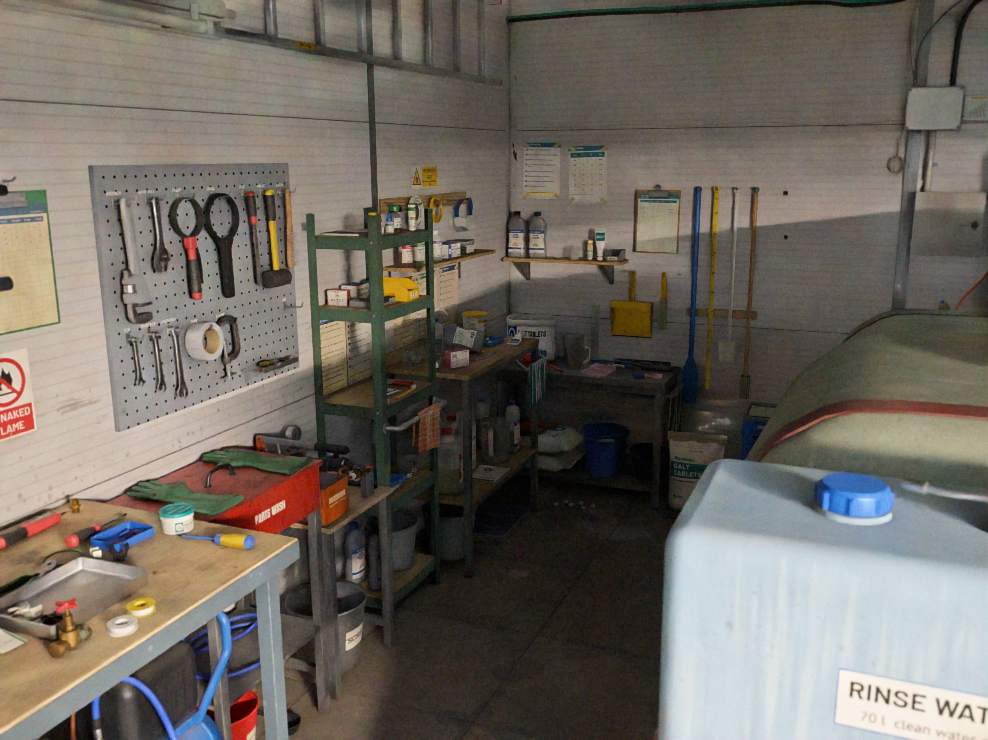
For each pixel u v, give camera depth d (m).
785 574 1.003
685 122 4.625
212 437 2.926
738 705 1.057
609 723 2.946
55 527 2.239
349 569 3.630
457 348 4.305
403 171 3.939
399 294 3.496
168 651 2.011
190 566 2.021
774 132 4.474
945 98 4.075
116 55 2.439
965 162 4.187
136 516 2.305
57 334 2.337
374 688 3.148
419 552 4.229
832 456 1.306
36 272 2.257
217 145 2.835
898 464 1.261
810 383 1.640
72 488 2.421
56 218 2.305
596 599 3.771
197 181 2.737
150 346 2.614
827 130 4.381
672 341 4.888
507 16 4.832
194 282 2.685
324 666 2.972
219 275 2.863
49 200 2.281
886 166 4.315
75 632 1.669
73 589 1.909
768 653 1.030
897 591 0.961
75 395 2.406
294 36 3.151
